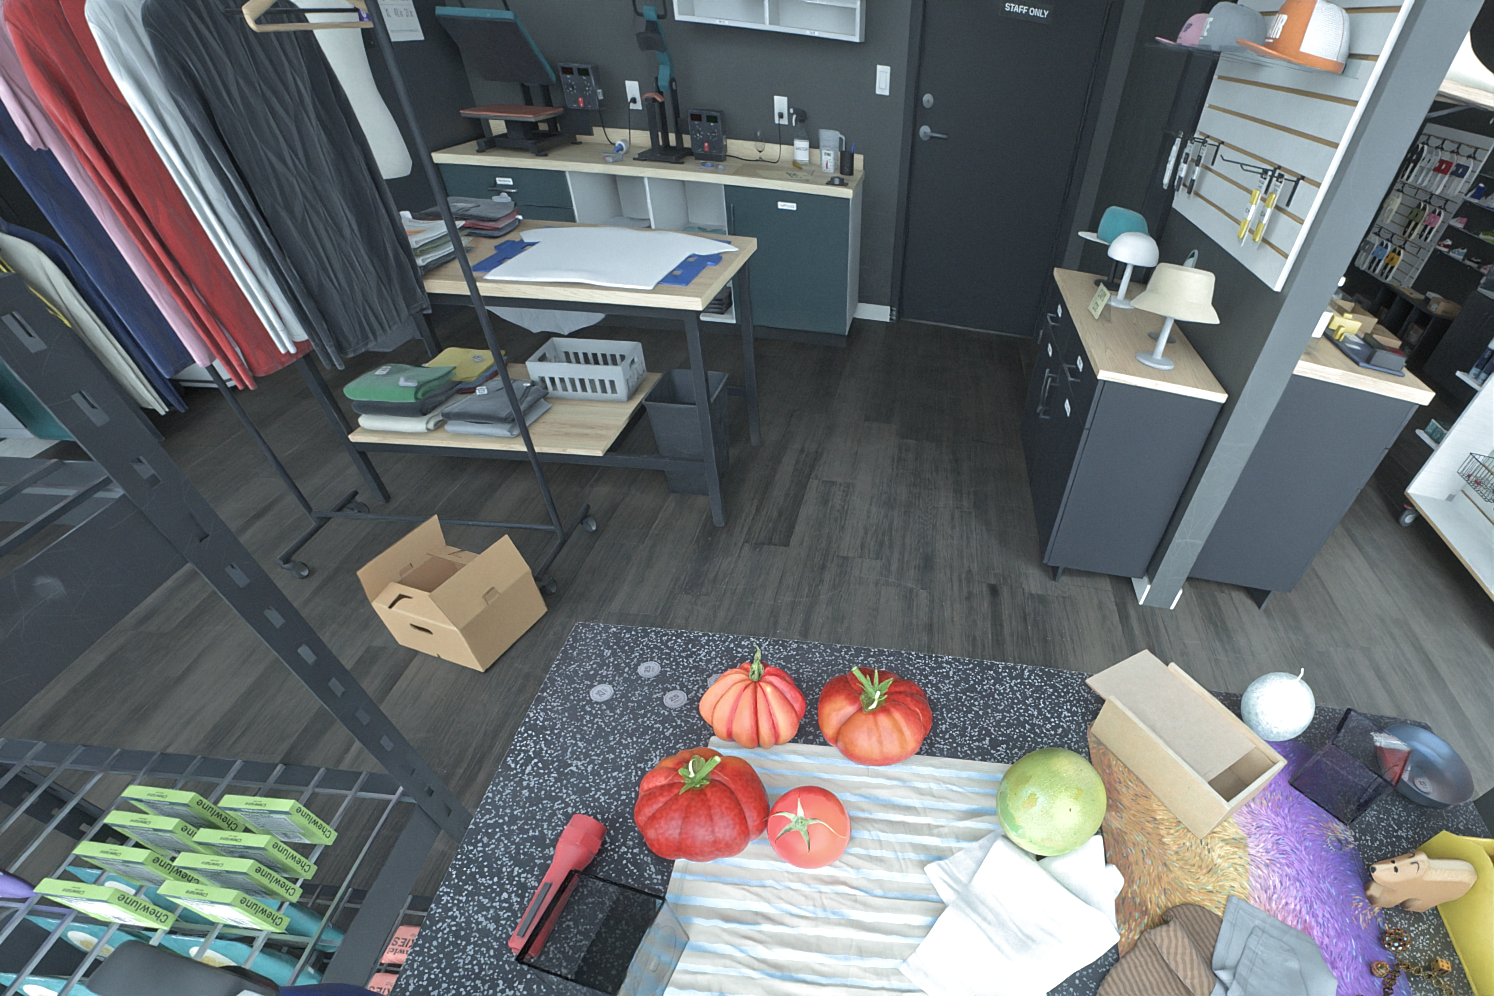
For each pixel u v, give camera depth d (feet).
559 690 2.057
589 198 9.942
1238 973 1.686
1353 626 8.103
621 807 1.828
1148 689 2.124
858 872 1.791
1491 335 13.579
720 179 9.221
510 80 8.920
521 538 7.167
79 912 1.598
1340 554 9.236
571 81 8.993
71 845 4.385
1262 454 6.268
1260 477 6.483
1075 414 6.436
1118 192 9.497
